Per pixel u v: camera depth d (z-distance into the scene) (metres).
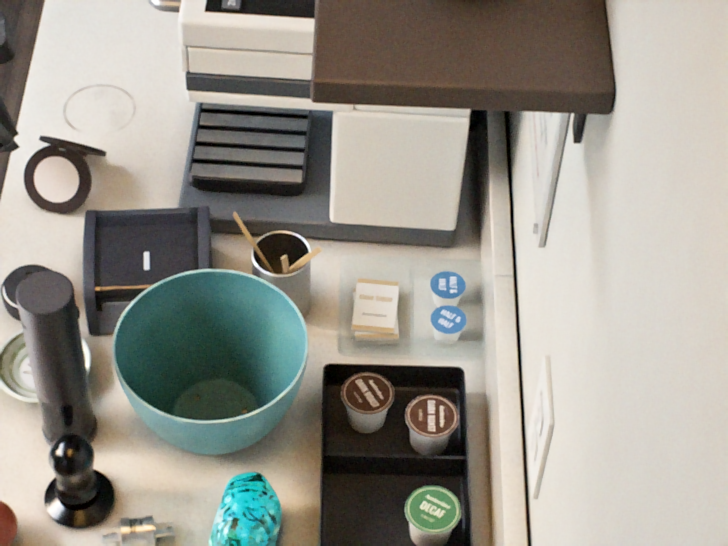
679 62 0.854
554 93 1.046
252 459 1.554
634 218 0.967
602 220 1.085
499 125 1.715
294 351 1.544
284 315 1.546
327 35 1.072
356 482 1.536
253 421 1.449
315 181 1.750
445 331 1.623
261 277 1.604
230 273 1.549
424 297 1.689
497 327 1.539
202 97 1.576
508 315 1.549
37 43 1.923
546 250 1.371
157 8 1.543
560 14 1.092
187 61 1.544
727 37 0.749
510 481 1.428
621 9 1.042
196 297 1.569
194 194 1.733
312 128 1.802
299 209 1.724
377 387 1.554
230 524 1.431
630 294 0.971
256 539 1.430
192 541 1.494
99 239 1.623
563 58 1.064
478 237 1.745
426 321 1.669
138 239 1.624
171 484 1.533
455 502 1.473
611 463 1.013
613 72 1.064
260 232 1.727
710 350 0.758
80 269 1.700
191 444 1.473
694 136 0.811
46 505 1.503
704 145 0.788
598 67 1.060
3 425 1.571
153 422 1.461
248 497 1.448
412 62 1.058
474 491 1.538
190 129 1.838
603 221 1.081
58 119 1.842
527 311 1.490
